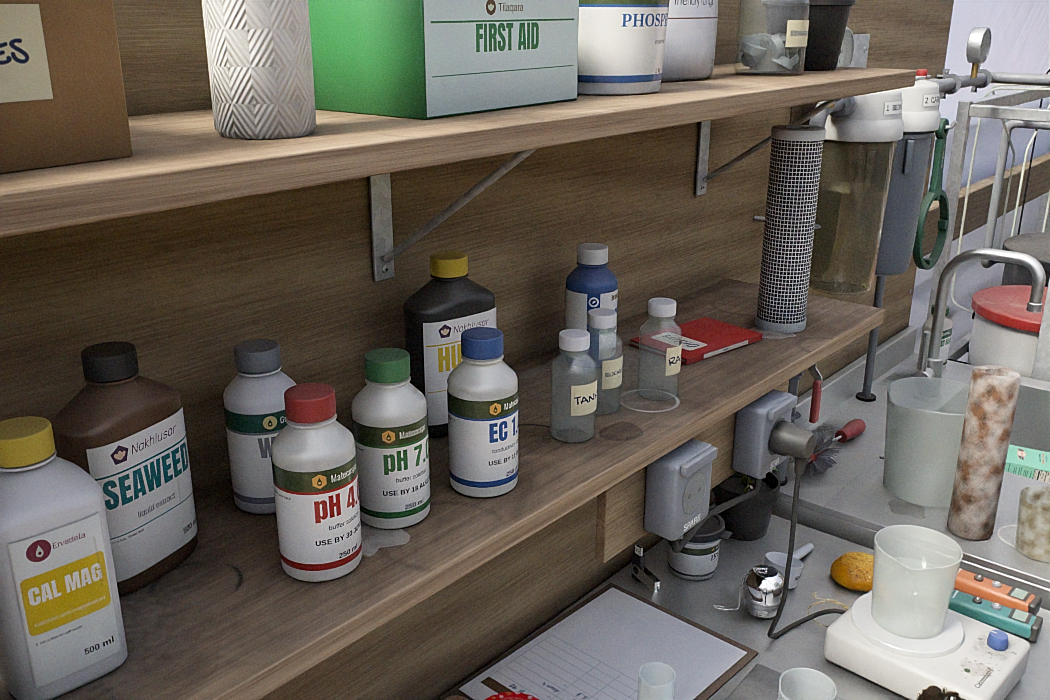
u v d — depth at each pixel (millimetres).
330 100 744
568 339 895
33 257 684
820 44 1186
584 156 1141
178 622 655
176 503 704
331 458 671
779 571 1279
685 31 1012
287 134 597
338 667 1012
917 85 1553
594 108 772
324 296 891
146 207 483
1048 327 2024
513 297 1098
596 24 853
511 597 1224
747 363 1127
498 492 818
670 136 1271
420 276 979
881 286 1845
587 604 1310
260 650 627
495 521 783
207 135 611
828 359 1859
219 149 554
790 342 1197
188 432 812
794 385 1520
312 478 669
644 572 1353
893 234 1633
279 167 537
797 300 1220
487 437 797
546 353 1157
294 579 704
